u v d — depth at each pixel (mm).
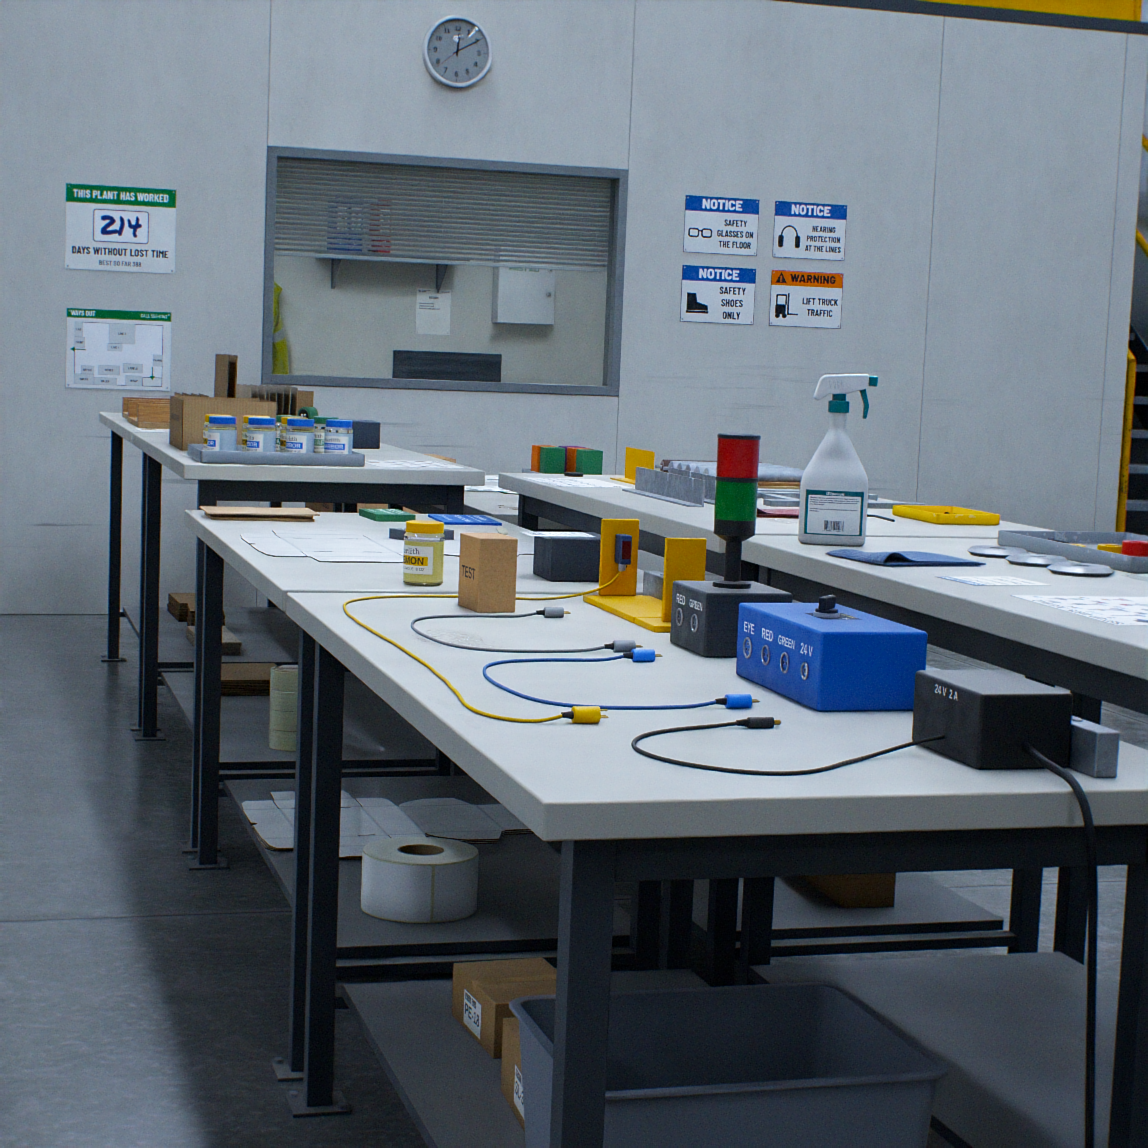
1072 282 9989
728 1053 2399
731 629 2715
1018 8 9791
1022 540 3343
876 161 9641
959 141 9744
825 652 2319
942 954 4266
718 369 9542
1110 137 9958
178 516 8939
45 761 5818
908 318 9774
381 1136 3163
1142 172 12119
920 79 9655
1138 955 2043
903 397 9813
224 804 5372
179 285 8830
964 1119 2771
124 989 3822
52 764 5782
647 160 9336
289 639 6974
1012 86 9787
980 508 9989
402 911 3605
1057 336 9999
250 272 8906
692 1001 2384
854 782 1943
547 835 1808
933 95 9682
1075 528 10144
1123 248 10044
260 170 8869
